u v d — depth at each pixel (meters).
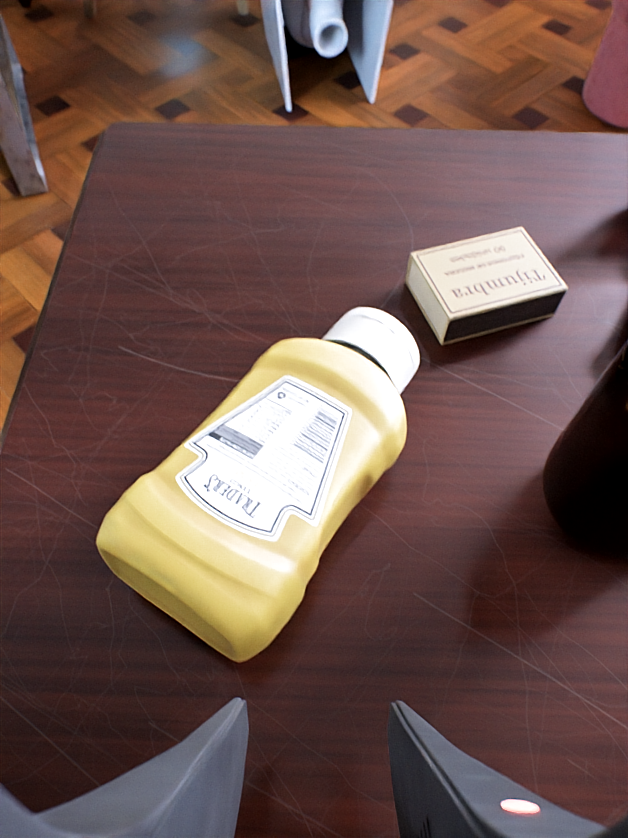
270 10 1.608
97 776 0.208
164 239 0.344
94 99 1.698
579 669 0.227
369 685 0.224
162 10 1.958
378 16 1.566
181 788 0.084
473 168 0.379
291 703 0.220
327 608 0.238
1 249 1.388
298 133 0.396
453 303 0.294
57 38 1.863
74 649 0.229
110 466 0.269
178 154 0.384
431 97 1.718
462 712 0.219
